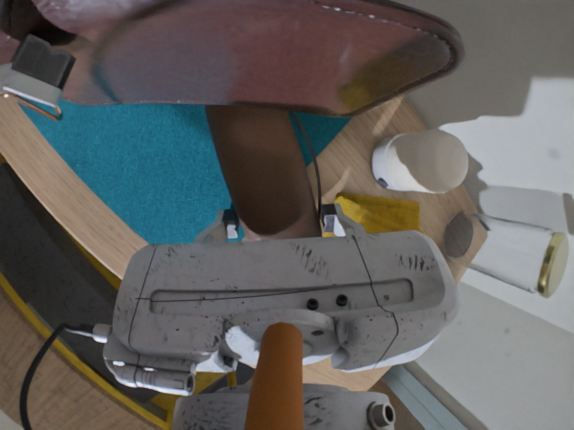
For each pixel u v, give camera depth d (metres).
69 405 0.349
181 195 0.203
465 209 0.291
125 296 0.126
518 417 0.253
